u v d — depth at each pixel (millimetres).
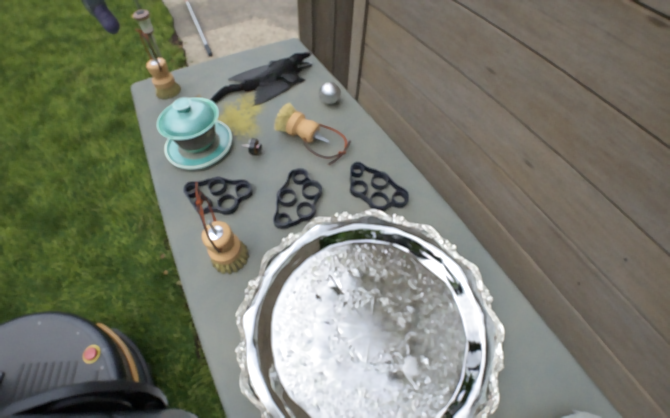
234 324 374
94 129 1508
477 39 576
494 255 788
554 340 373
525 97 539
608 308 546
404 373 350
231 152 524
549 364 357
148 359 989
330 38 1108
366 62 957
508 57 535
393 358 359
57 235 1165
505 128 608
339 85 634
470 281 398
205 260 417
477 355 353
